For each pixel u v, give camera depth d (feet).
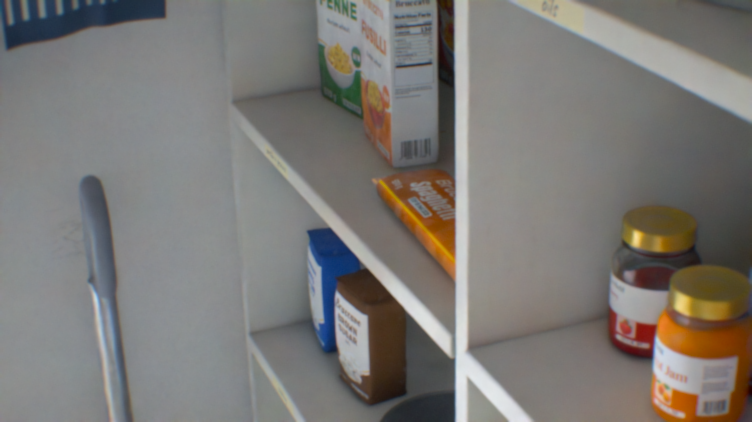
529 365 3.270
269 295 5.685
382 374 5.078
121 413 5.405
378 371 5.062
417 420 4.738
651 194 3.413
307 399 5.188
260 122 5.015
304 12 5.243
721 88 2.080
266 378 5.843
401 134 4.486
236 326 5.838
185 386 5.852
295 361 5.471
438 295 3.638
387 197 4.129
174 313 5.688
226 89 5.385
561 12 2.539
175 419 5.897
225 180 5.543
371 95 4.655
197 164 5.463
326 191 4.355
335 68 5.107
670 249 3.155
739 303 2.840
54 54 5.029
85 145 5.229
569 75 3.168
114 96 5.199
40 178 5.203
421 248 3.926
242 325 5.849
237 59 5.207
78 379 5.621
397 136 4.485
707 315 2.841
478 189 3.190
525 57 3.099
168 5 5.143
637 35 2.293
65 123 5.158
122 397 5.380
